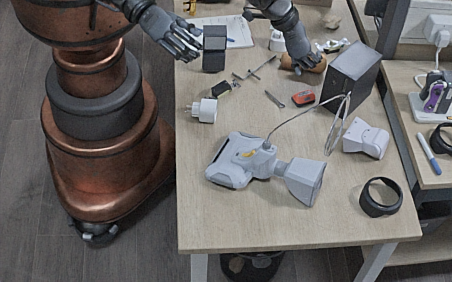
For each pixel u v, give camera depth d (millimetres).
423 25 1503
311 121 1488
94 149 1718
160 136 2061
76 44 1387
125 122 1740
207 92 1544
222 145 1395
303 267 2023
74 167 1795
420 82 1544
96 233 1942
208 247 1244
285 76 1594
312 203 1302
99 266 2002
